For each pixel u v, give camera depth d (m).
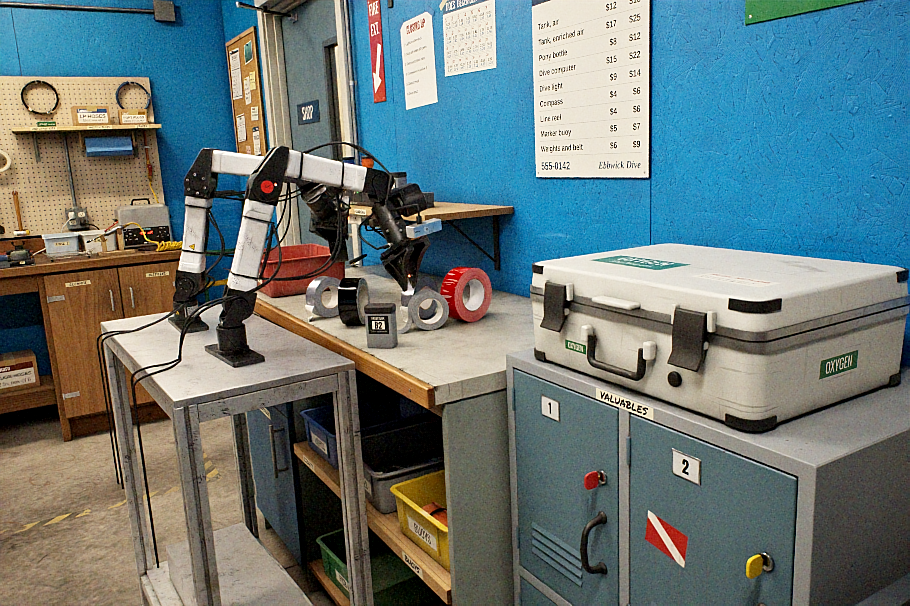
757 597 0.920
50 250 3.703
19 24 3.779
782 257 1.187
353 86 2.787
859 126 1.171
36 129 3.684
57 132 3.913
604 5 1.608
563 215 1.843
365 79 2.726
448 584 1.414
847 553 0.884
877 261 1.177
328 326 1.789
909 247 1.131
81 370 3.620
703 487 0.972
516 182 1.996
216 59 4.295
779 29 1.266
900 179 1.128
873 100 1.146
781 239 1.321
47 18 3.837
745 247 1.390
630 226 1.645
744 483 0.912
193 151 4.305
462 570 1.383
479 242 2.203
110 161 4.064
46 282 3.485
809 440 0.892
